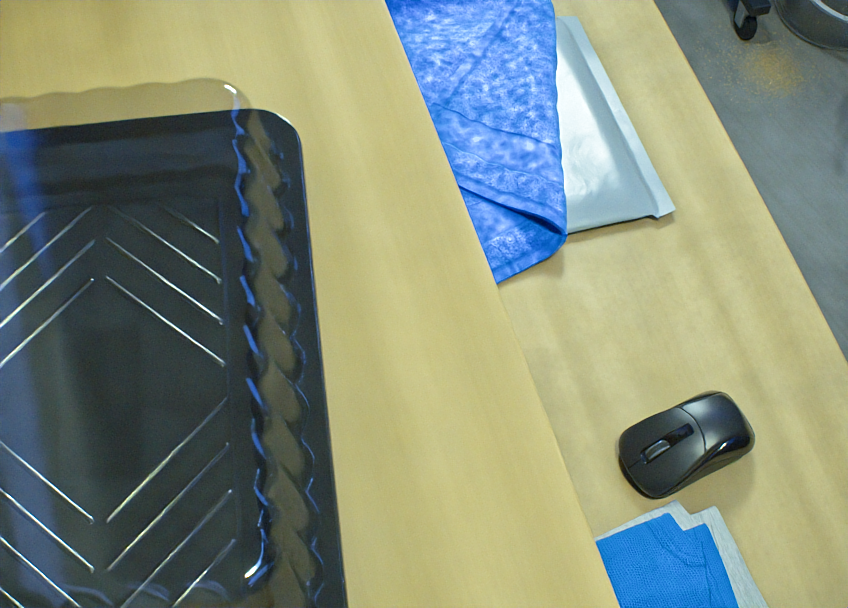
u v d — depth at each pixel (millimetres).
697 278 1120
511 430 445
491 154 1158
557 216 1112
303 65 532
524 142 1154
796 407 1054
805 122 2408
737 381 1067
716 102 2430
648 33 1273
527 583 416
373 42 539
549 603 413
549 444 443
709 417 1003
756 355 1080
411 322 468
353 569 418
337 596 400
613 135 1184
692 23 2539
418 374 456
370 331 465
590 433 1041
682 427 1002
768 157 2362
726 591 957
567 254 1132
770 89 2451
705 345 1085
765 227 1149
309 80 528
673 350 1082
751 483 1018
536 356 1078
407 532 425
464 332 466
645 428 1015
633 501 1010
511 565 420
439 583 416
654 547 969
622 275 1121
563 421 1046
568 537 425
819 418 1049
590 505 1008
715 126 1210
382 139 512
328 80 528
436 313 470
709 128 1209
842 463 1027
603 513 1005
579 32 1262
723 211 1158
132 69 531
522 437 444
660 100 1226
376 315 469
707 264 1128
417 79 1210
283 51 536
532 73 1196
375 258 482
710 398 1015
